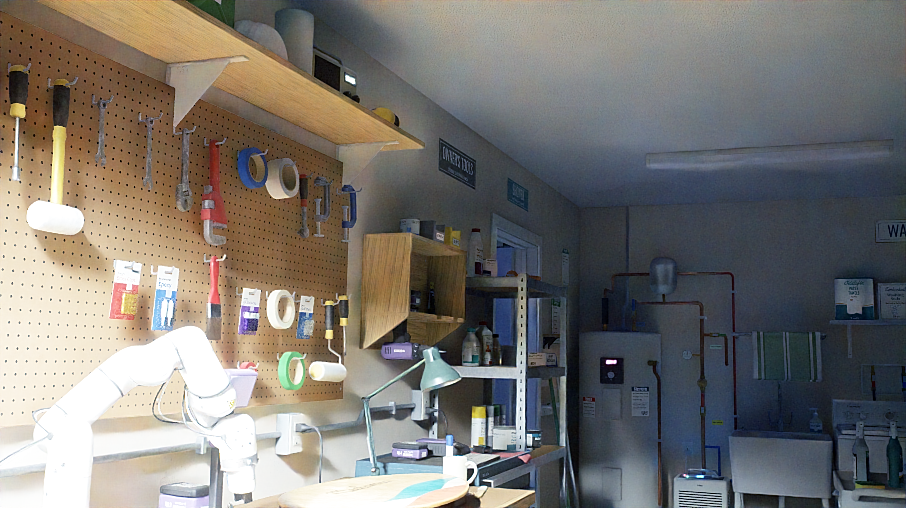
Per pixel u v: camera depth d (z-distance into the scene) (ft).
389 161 11.538
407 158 12.087
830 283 19.801
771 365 19.042
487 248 15.199
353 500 7.336
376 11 9.639
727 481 19.008
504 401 17.921
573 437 20.801
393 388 11.494
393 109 11.693
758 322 20.230
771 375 19.019
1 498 5.782
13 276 5.811
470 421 14.202
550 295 14.595
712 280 20.691
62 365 6.184
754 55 10.781
